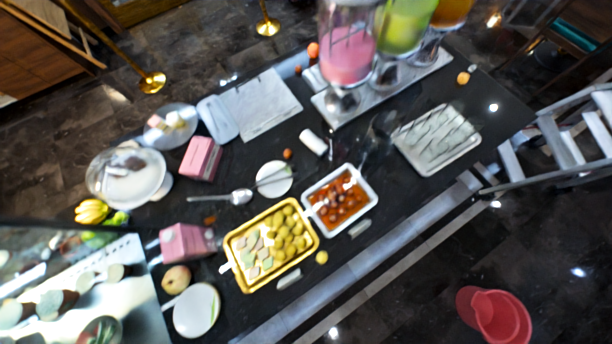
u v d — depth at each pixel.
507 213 1.626
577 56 1.641
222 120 0.906
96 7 2.247
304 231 0.769
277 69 1.048
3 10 1.635
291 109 0.952
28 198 1.828
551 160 1.758
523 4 2.412
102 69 2.324
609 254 1.501
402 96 0.962
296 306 1.467
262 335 1.417
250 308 0.695
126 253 0.834
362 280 1.506
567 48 1.664
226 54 2.327
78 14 1.546
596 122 1.282
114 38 2.489
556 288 1.442
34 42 1.851
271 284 0.717
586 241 1.536
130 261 0.823
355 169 0.849
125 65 2.331
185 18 2.562
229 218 0.801
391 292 1.473
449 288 1.468
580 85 2.002
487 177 1.730
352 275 1.520
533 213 1.618
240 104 0.965
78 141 2.010
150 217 0.814
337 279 1.515
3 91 1.984
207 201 0.827
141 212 0.823
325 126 0.924
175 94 2.161
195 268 0.744
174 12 2.609
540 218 1.603
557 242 1.541
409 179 0.825
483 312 1.406
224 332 0.675
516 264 1.502
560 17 1.573
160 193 0.833
